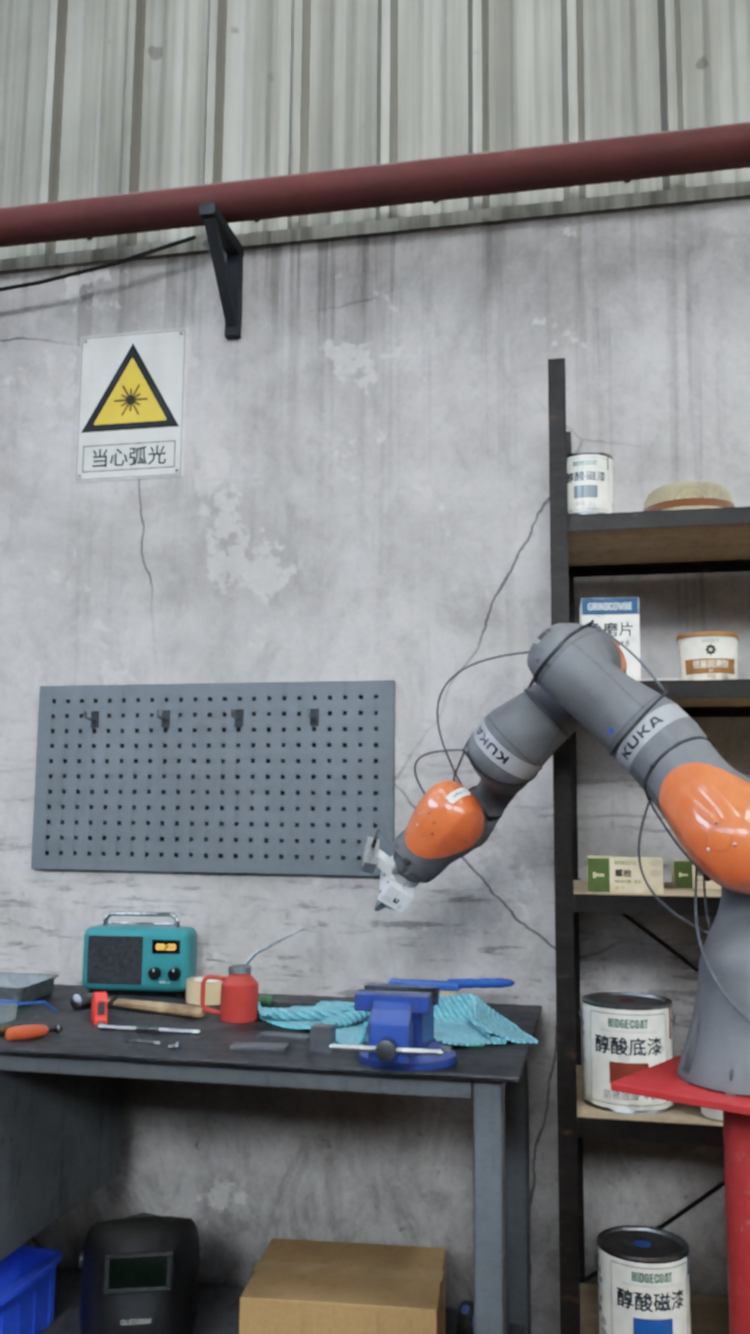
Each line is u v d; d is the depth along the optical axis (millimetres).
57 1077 2231
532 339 2663
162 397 2845
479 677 2581
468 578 2618
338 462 2724
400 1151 2477
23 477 2901
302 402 2765
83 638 2804
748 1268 1574
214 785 2658
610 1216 2369
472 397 2675
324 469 2730
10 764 2800
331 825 2585
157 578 2784
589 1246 2370
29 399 2928
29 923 2732
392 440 2703
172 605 2766
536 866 2498
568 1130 1987
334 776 2599
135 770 2705
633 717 1768
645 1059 2023
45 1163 2177
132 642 2775
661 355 2593
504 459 2638
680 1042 2386
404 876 2073
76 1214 2611
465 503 2644
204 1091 2587
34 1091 2141
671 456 2557
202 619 2744
